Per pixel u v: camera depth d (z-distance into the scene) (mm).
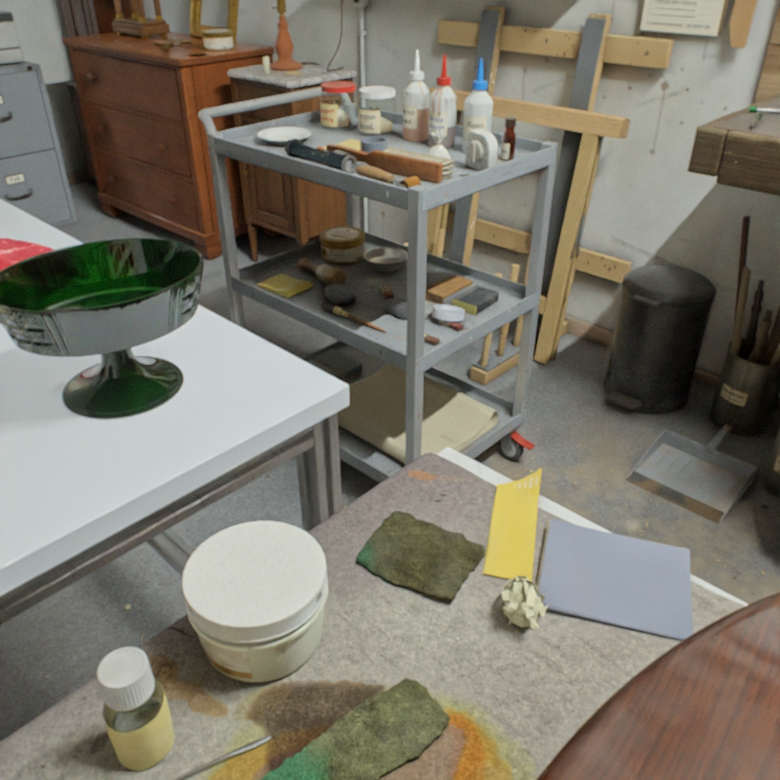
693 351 2061
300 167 1470
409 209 1311
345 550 633
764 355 2006
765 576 1613
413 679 525
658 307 1978
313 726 495
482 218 2651
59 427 766
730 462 1904
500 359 2318
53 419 779
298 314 1678
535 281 1706
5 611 630
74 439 748
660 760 431
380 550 626
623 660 538
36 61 3734
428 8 2458
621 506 1809
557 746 482
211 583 510
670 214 2167
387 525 651
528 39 2216
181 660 538
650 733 445
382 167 1482
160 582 1607
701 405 2186
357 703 509
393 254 1942
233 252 1791
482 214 2644
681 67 1985
